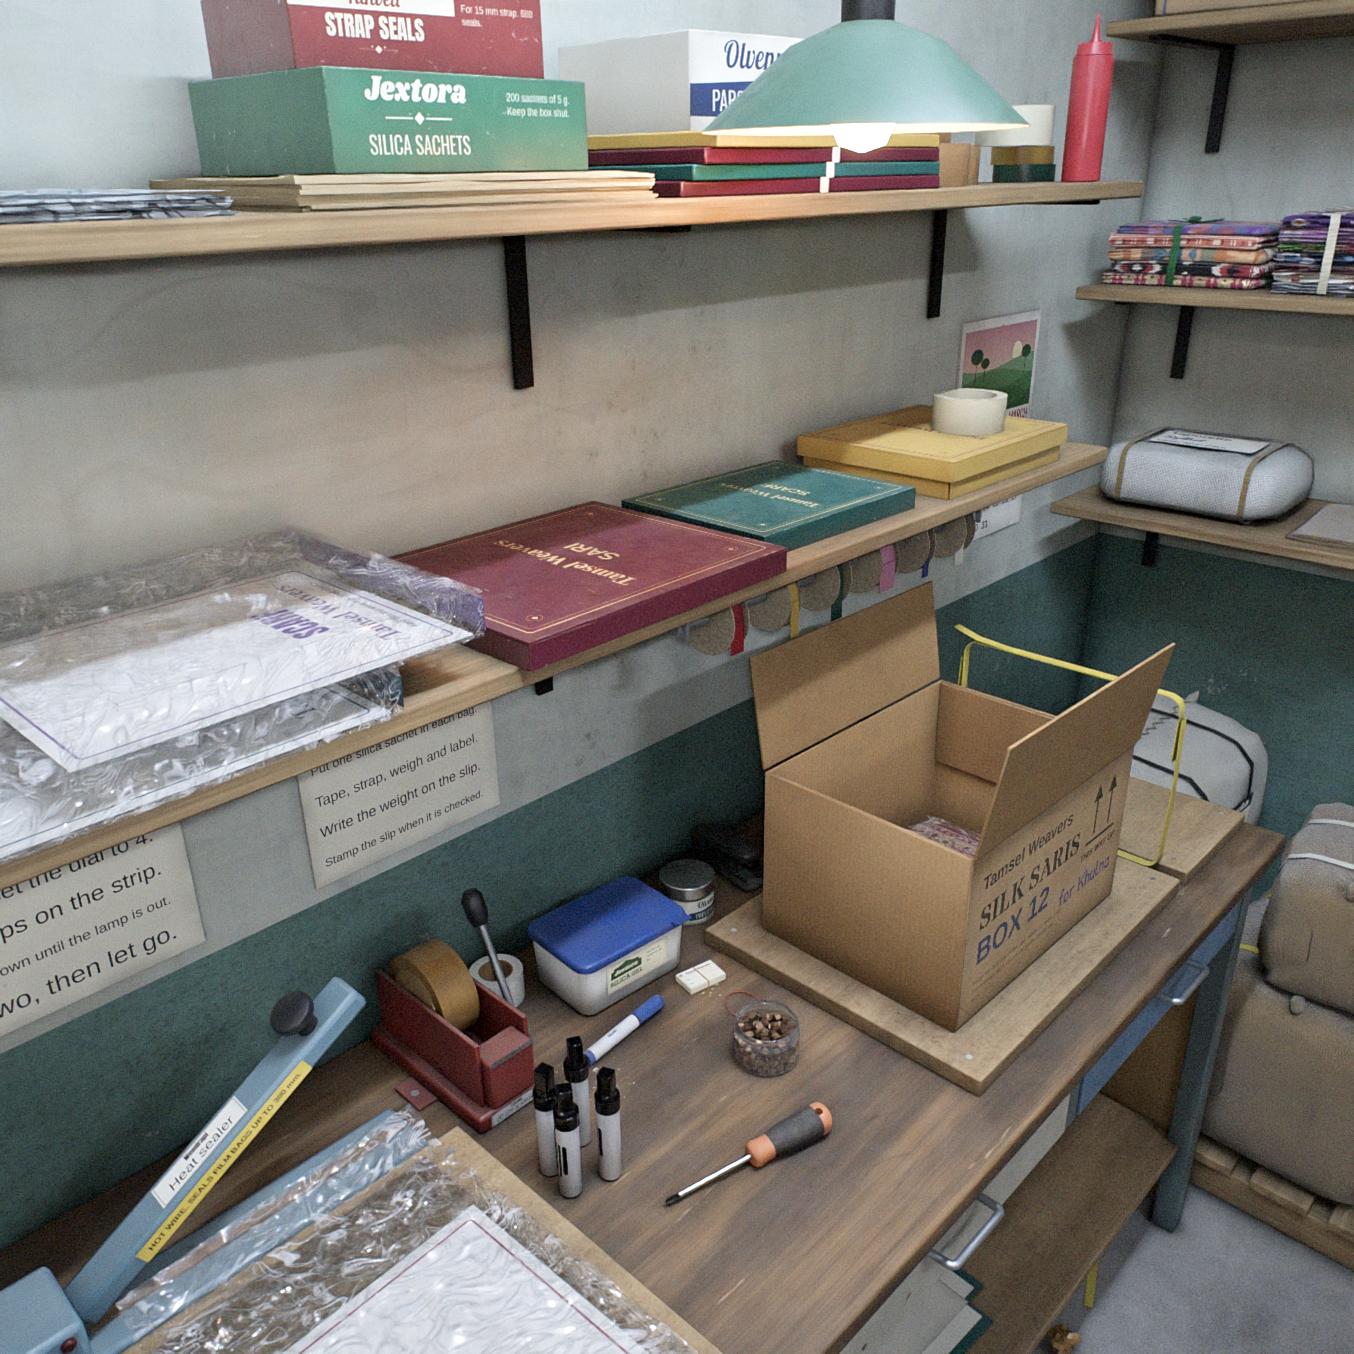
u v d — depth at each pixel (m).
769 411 1.652
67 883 1.092
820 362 1.706
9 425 0.955
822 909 1.467
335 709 0.949
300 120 0.845
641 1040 1.401
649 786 1.684
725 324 1.538
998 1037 1.361
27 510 0.983
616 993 1.455
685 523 1.344
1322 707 2.367
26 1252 1.137
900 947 1.389
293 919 1.293
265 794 1.224
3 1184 1.130
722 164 1.071
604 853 1.651
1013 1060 1.355
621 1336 0.976
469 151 0.919
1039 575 2.428
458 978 1.319
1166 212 2.292
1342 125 2.047
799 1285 1.090
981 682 2.367
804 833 1.449
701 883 1.598
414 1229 1.082
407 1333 0.982
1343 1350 1.915
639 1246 1.133
